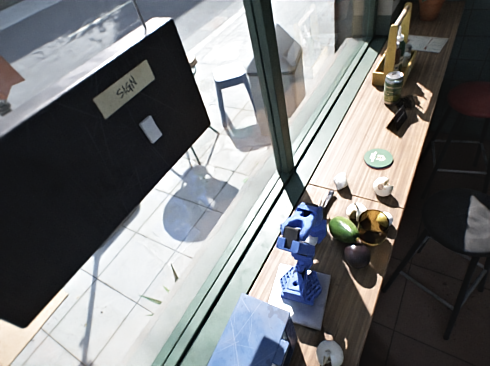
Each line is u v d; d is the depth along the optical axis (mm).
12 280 353
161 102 477
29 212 351
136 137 453
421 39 1566
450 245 1122
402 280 1718
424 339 1510
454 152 2253
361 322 745
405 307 1623
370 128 1199
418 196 2062
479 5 1752
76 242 411
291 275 784
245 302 653
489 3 1724
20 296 365
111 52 409
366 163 1076
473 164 2121
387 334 1556
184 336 796
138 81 432
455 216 1179
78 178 391
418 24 1683
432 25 1646
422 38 1571
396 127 1153
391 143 1124
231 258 922
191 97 532
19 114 336
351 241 823
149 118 458
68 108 360
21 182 336
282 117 946
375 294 782
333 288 813
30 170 341
